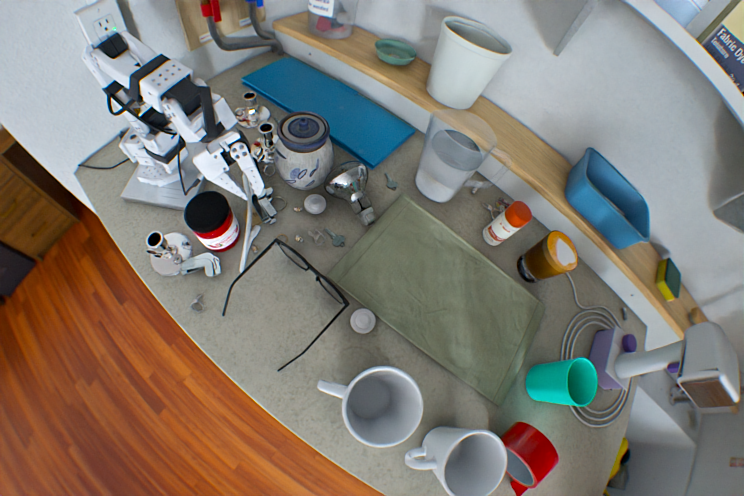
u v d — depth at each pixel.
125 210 0.382
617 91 0.386
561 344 0.450
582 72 0.408
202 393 1.012
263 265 0.402
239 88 0.544
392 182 0.510
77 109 0.325
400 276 0.433
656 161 0.413
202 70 0.520
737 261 0.367
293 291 0.396
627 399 0.424
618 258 0.470
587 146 0.506
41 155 0.303
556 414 0.393
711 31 0.139
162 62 0.220
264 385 0.336
